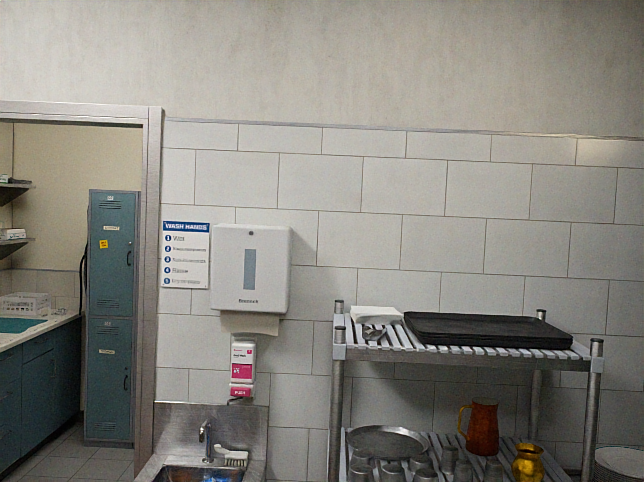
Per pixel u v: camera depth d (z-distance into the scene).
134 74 2.193
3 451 3.716
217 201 2.208
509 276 2.200
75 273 4.793
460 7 2.152
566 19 2.147
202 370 2.247
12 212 4.795
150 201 2.201
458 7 2.153
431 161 2.182
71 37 2.190
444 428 2.240
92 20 2.184
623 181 2.171
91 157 4.740
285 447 2.258
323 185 2.196
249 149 2.194
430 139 2.177
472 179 2.182
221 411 2.234
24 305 4.598
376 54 2.169
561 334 1.833
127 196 4.284
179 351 2.245
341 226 2.203
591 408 1.702
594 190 2.175
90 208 4.295
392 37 2.164
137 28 2.182
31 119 2.196
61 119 2.190
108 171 4.744
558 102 2.165
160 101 2.196
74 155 4.743
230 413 2.234
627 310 2.198
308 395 2.244
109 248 4.310
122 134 4.724
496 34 2.155
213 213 2.211
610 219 2.180
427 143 2.178
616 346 2.207
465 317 2.059
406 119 2.180
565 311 2.203
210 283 2.227
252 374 2.171
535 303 2.204
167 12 2.177
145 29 2.182
